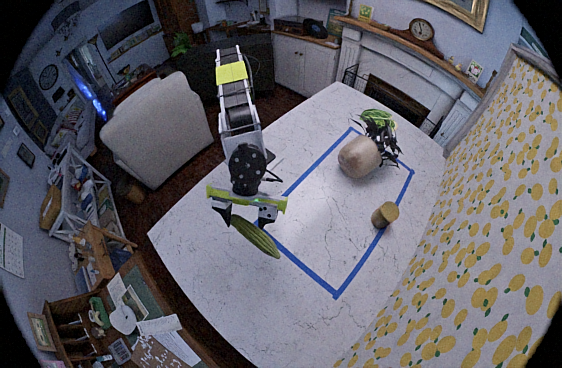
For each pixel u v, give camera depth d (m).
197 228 0.661
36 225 0.377
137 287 0.509
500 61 0.311
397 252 0.597
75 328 0.265
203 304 0.532
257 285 0.568
